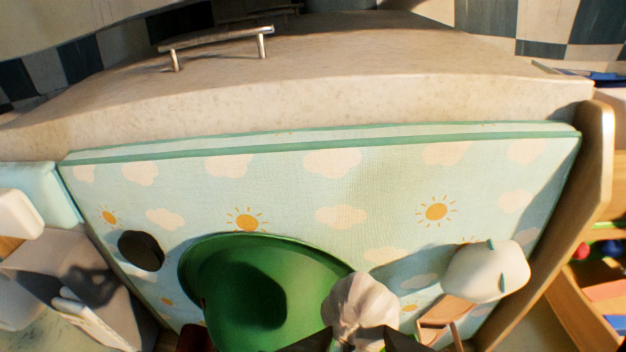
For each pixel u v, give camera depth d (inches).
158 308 16.45
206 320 11.30
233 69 13.56
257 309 10.24
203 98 9.79
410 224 10.70
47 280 15.54
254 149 9.29
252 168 9.64
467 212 10.28
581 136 8.13
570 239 9.05
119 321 15.99
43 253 13.20
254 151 9.33
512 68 10.91
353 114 9.81
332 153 9.20
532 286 11.48
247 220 10.93
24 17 11.79
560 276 15.34
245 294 10.49
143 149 10.15
